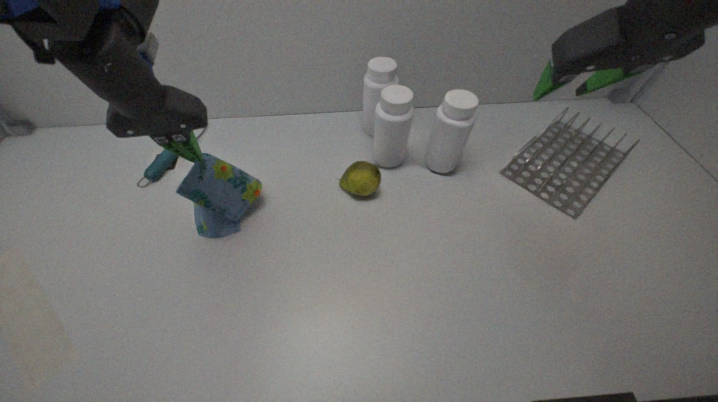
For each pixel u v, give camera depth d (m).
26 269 0.534
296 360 0.445
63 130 0.757
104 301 0.500
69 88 0.689
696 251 0.544
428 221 0.587
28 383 0.430
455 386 0.424
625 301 0.492
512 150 0.700
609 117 0.768
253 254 0.548
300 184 0.645
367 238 0.566
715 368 0.434
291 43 0.646
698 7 0.189
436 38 0.660
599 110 0.785
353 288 0.509
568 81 0.315
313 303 0.494
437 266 0.531
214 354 0.451
